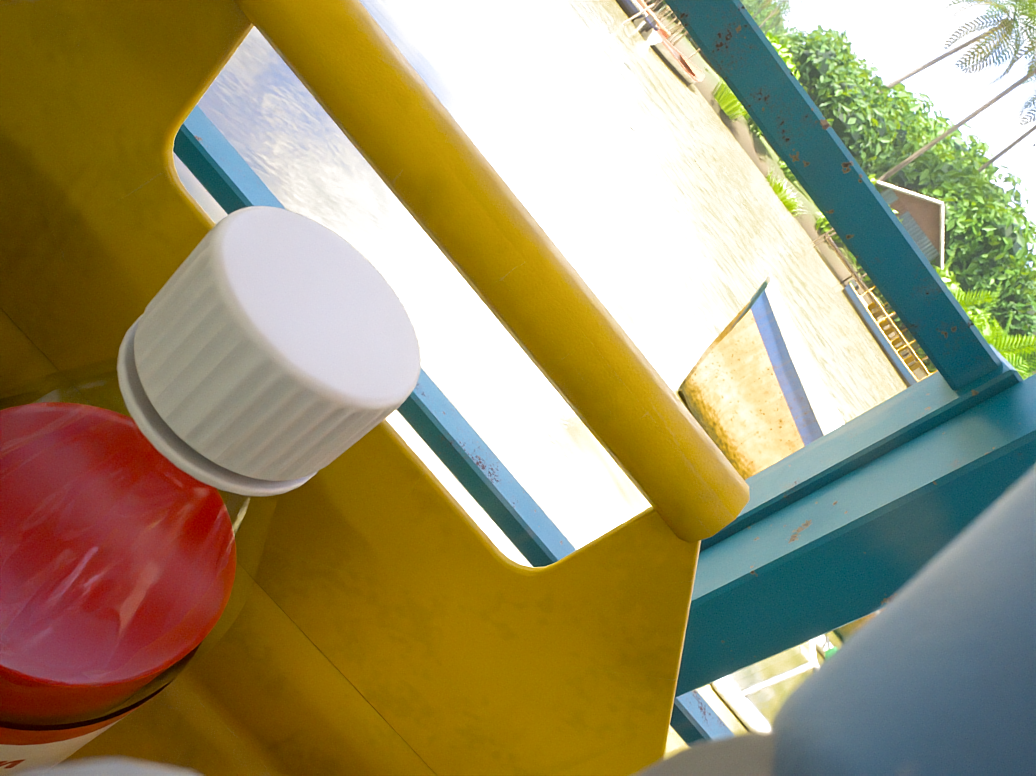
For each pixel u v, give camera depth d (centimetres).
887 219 55.4
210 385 7.4
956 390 58.6
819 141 54.7
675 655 14.6
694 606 62.0
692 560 13.7
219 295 7.0
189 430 7.6
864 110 4069.4
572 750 16.3
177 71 12.9
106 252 14.8
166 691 18.9
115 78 13.3
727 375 475.7
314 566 16.4
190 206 13.8
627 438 12.4
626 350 12.3
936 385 61.4
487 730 16.8
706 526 12.6
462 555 15.1
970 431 54.5
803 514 61.3
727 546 65.7
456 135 11.8
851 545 55.9
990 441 51.9
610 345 12.2
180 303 7.4
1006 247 4148.9
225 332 7.1
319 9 11.3
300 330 7.5
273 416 7.5
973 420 55.4
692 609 62.1
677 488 12.5
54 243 15.1
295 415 7.4
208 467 8.0
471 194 11.7
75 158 14.1
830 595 58.0
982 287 4360.9
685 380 511.8
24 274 15.6
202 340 7.3
